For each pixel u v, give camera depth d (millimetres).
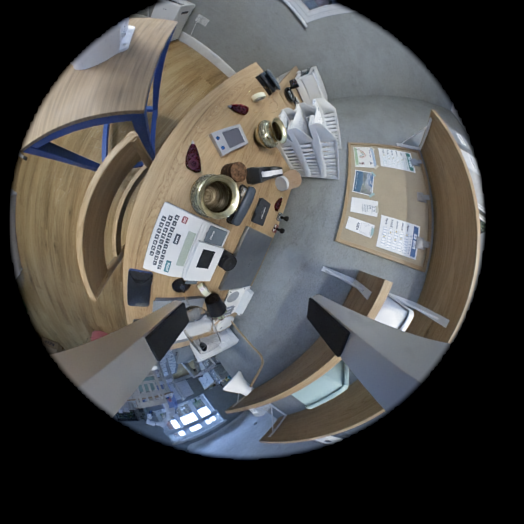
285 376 200
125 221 562
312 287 414
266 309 516
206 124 229
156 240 195
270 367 324
